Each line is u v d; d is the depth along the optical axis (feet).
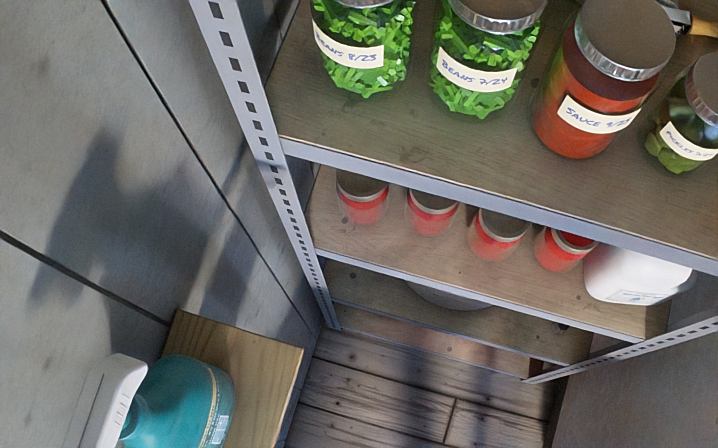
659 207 2.052
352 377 6.280
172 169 1.837
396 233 3.468
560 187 2.074
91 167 1.383
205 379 1.725
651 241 2.028
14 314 1.216
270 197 3.049
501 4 1.607
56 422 1.498
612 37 1.580
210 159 2.122
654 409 3.693
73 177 1.318
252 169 2.631
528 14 1.598
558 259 3.187
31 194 1.178
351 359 6.324
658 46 1.574
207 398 1.721
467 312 4.730
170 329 2.149
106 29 1.269
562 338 4.668
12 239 1.172
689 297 3.675
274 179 2.533
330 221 3.489
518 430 6.117
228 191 2.406
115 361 1.302
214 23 1.522
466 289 3.387
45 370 1.393
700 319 2.923
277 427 2.061
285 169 2.386
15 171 1.105
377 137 2.126
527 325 4.698
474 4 1.606
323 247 3.451
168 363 1.681
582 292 3.369
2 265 1.137
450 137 2.124
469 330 4.694
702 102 1.693
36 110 1.117
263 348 2.129
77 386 1.577
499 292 3.375
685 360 3.470
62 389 1.497
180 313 2.163
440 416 6.167
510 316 4.718
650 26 1.591
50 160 1.212
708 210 2.048
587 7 1.606
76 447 1.199
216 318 2.708
